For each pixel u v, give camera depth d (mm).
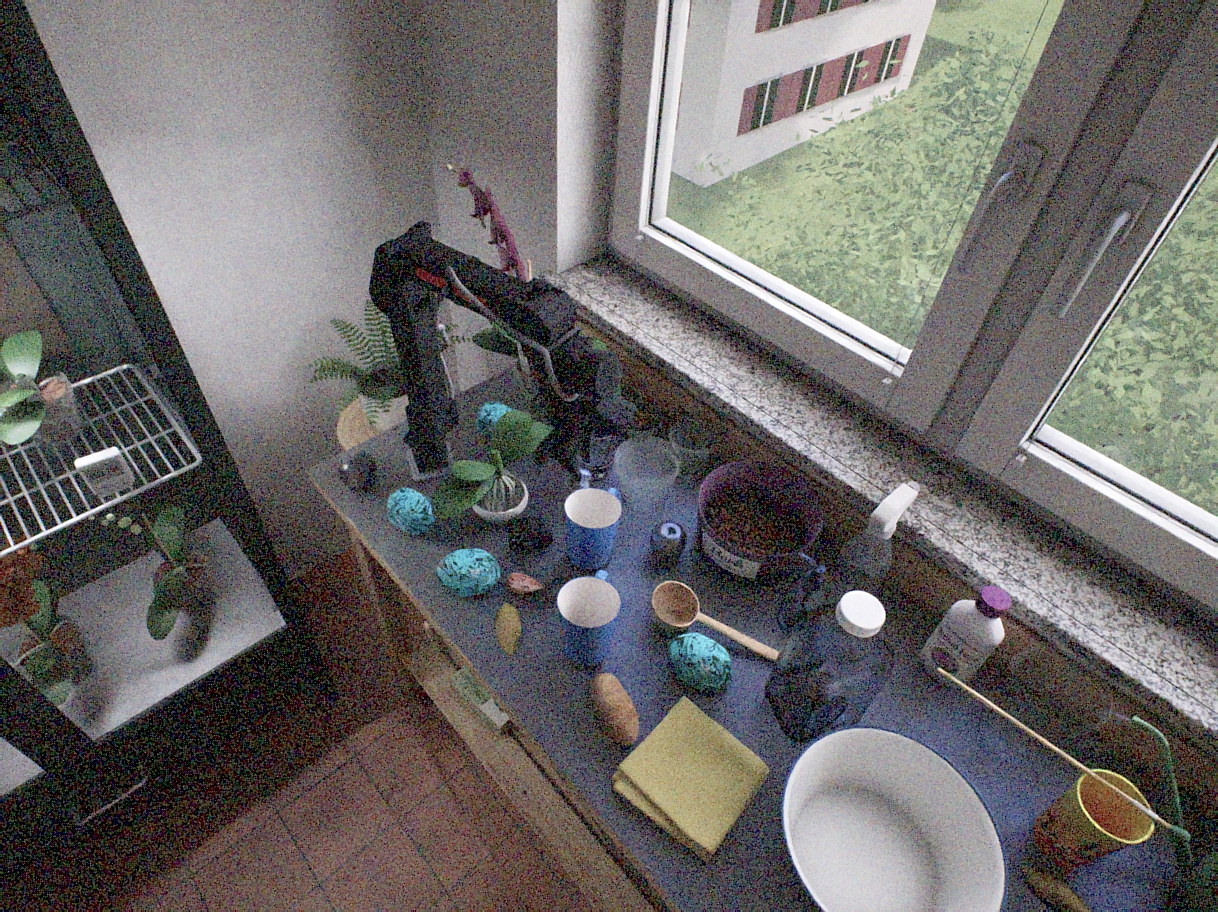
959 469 1176
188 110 1302
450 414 1236
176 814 1702
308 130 1464
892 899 871
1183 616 999
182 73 1265
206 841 1666
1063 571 1043
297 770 1782
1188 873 877
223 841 1667
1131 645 964
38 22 1103
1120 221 801
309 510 2048
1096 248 815
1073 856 880
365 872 1636
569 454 1013
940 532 1084
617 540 1230
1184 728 911
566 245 1497
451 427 1249
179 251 1425
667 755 962
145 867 1624
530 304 913
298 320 1688
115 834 1668
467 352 2033
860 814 937
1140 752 986
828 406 1269
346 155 1546
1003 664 1092
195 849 1653
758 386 1299
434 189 1740
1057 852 896
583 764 970
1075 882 896
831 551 1233
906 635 1127
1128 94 794
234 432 1740
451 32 1413
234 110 1352
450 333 2037
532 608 1132
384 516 1245
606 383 942
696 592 1165
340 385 1877
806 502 1218
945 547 1065
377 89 1512
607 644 1037
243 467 1814
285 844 1668
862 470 1166
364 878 1627
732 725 1016
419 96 1584
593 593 1064
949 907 844
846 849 907
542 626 1111
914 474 1164
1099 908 877
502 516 1211
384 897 1603
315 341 1751
